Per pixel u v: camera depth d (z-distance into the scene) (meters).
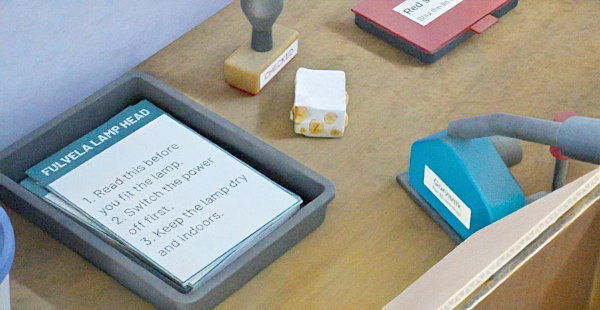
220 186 1.048
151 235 1.011
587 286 0.829
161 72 1.172
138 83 1.123
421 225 1.053
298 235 1.028
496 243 0.781
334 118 1.113
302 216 1.013
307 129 1.115
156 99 1.118
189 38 1.205
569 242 0.776
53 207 1.040
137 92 1.127
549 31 1.223
